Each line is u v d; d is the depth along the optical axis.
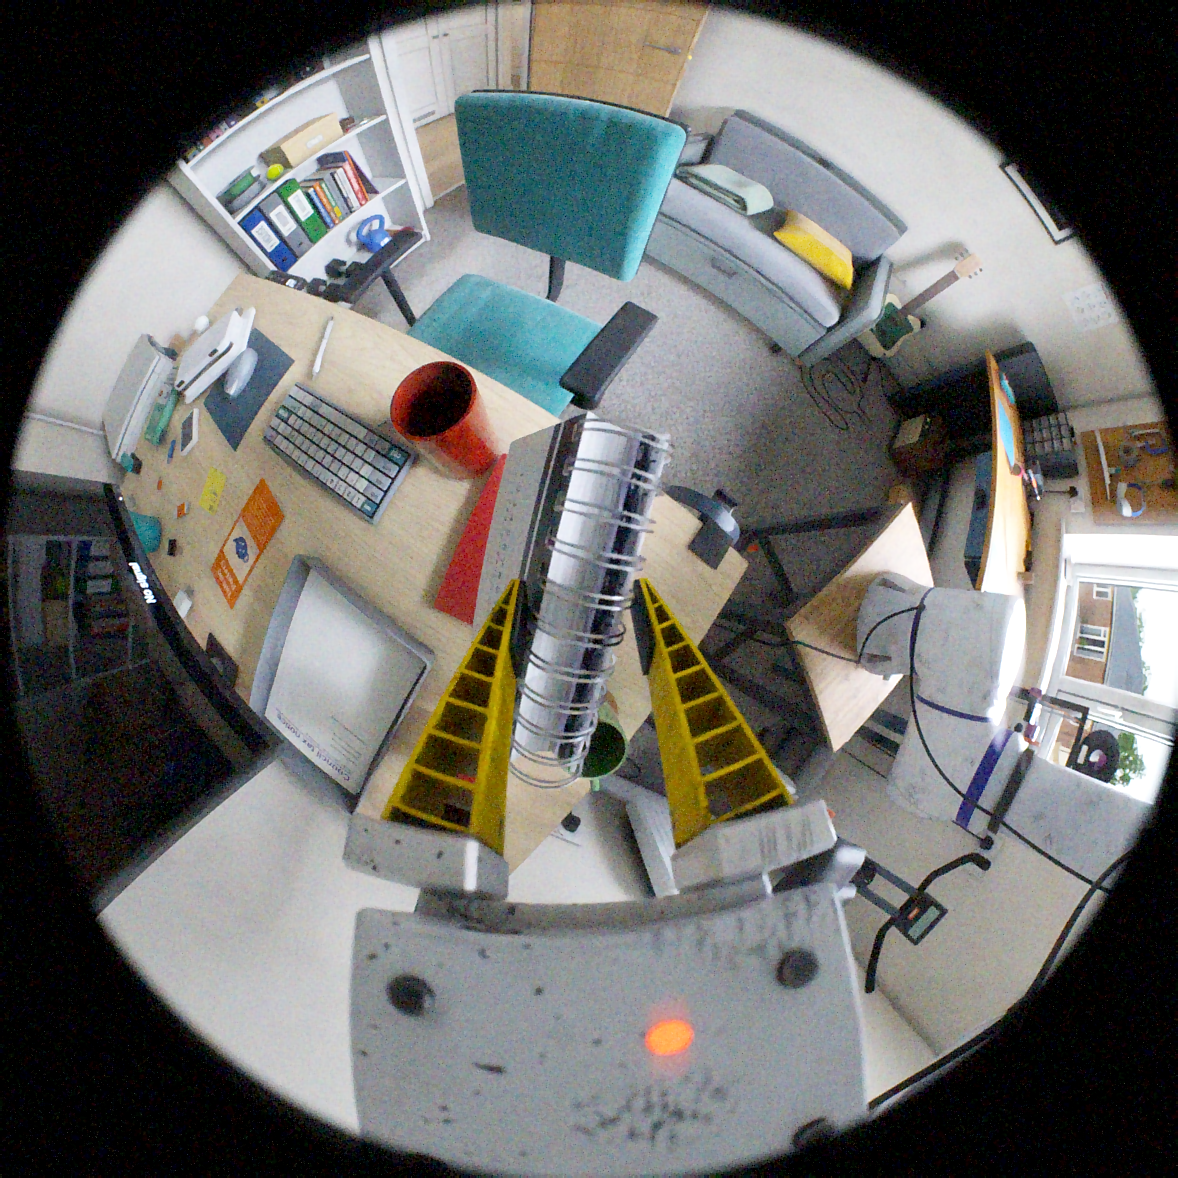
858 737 1.193
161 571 0.311
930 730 0.305
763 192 0.617
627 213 0.331
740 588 1.250
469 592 0.401
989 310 0.443
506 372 0.619
